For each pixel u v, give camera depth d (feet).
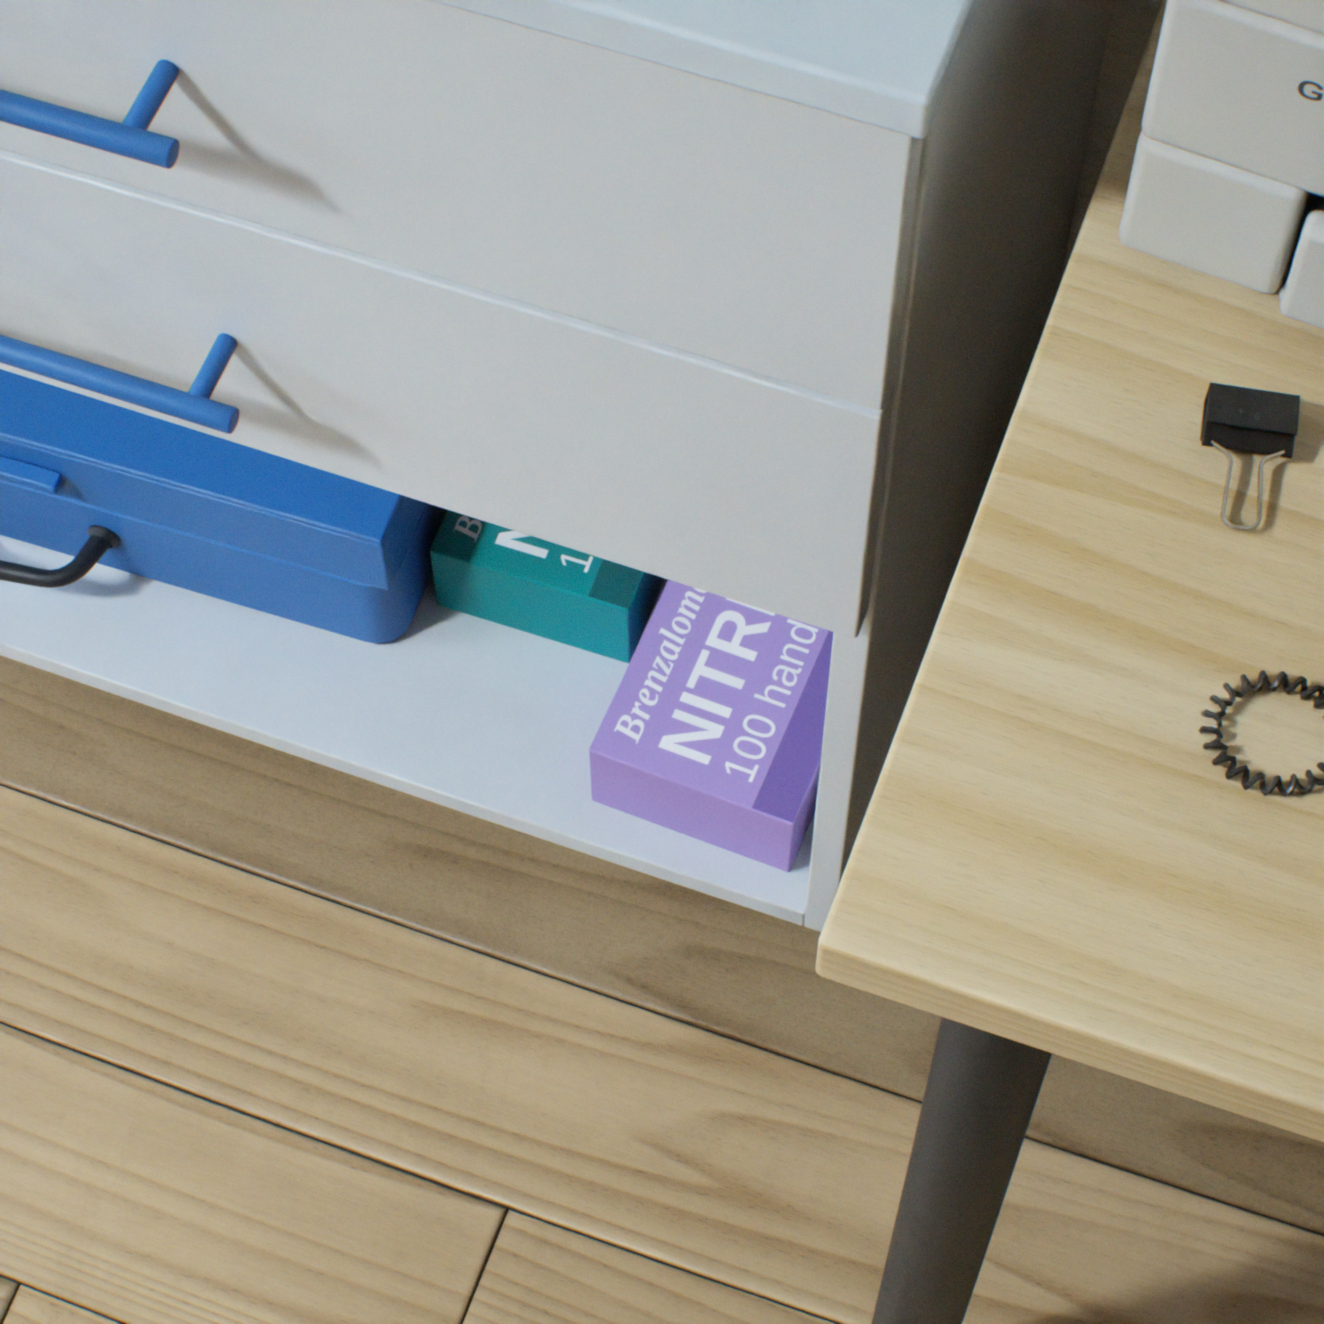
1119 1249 5.509
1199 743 3.282
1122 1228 5.528
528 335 4.007
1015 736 3.286
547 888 5.848
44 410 5.506
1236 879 3.207
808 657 5.510
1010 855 3.221
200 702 5.710
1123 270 3.571
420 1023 5.719
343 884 5.852
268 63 3.669
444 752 5.661
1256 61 3.182
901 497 4.327
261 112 3.768
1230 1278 5.482
